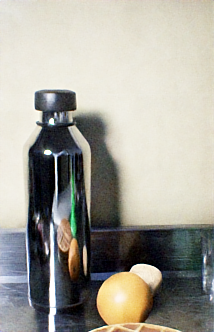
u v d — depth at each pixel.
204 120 0.666
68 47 0.618
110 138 0.660
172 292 0.647
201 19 0.624
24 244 0.664
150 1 0.611
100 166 0.671
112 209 0.692
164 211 0.701
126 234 0.675
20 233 0.659
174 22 0.622
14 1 0.595
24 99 0.632
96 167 0.671
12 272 0.675
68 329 0.550
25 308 0.599
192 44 0.633
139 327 0.483
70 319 0.573
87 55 0.623
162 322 0.568
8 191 0.668
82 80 0.632
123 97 0.645
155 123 0.660
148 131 0.662
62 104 0.524
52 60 0.621
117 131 0.658
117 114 0.651
